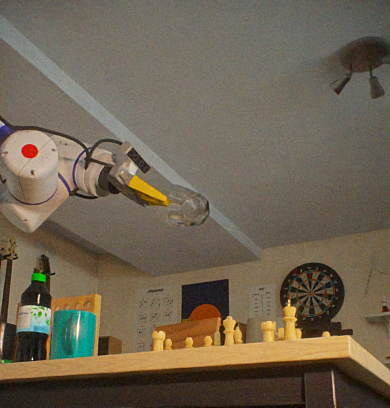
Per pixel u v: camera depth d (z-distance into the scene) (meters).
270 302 4.161
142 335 4.624
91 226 3.738
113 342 4.541
